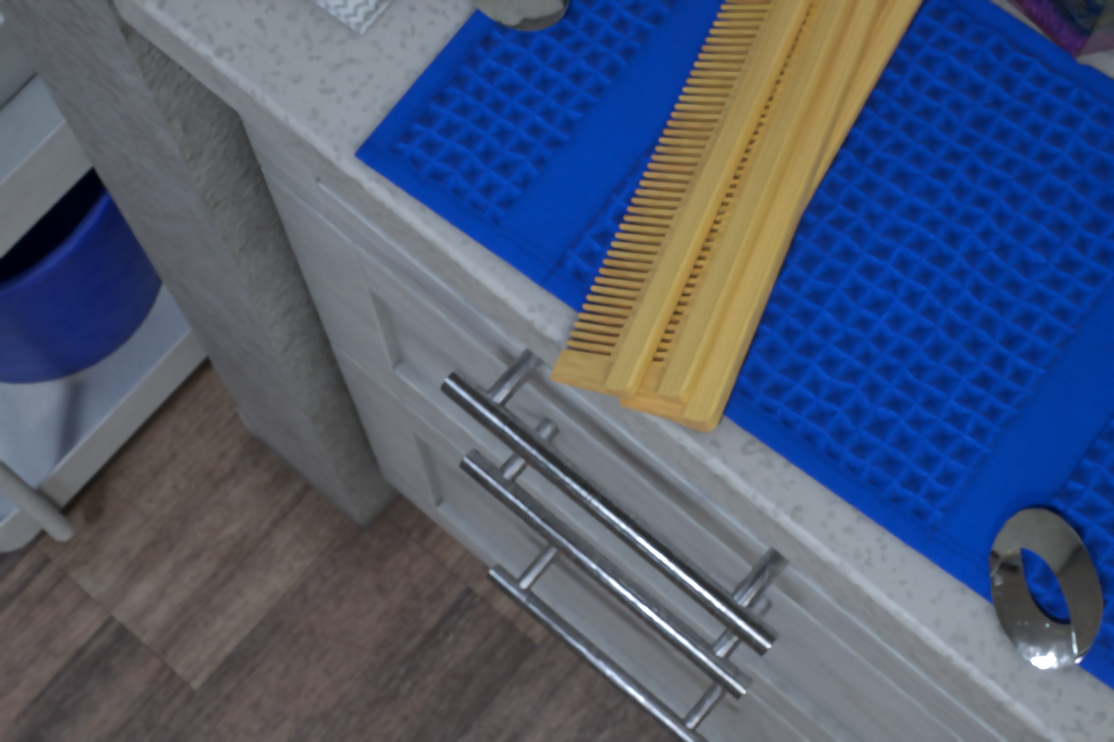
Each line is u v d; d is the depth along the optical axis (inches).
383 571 61.20
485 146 26.05
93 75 33.39
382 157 26.02
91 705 60.01
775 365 25.04
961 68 26.32
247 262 39.06
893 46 25.84
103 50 31.11
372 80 26.48
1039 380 24.94
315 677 60.19
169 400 63.03
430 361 40.46
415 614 60.76
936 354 25.06
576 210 25.75
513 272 25.59
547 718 59.71
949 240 25.55
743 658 40.52
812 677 38.36
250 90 26.50
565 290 25.40
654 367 24.36
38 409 59.33
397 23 26.74
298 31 26.72
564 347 25.33
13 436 59.07
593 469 35.93
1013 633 23.85
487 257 25.66
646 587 41.59
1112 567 24.17
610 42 26.50
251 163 36.06
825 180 25.83
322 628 60.66
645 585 41.49
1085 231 25.56
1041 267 25.41
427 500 54.96
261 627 60.70
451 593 60.95
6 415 59.28
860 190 25.78
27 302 51.98
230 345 48.90
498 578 44.67
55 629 60.76
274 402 51.77
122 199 42.33
